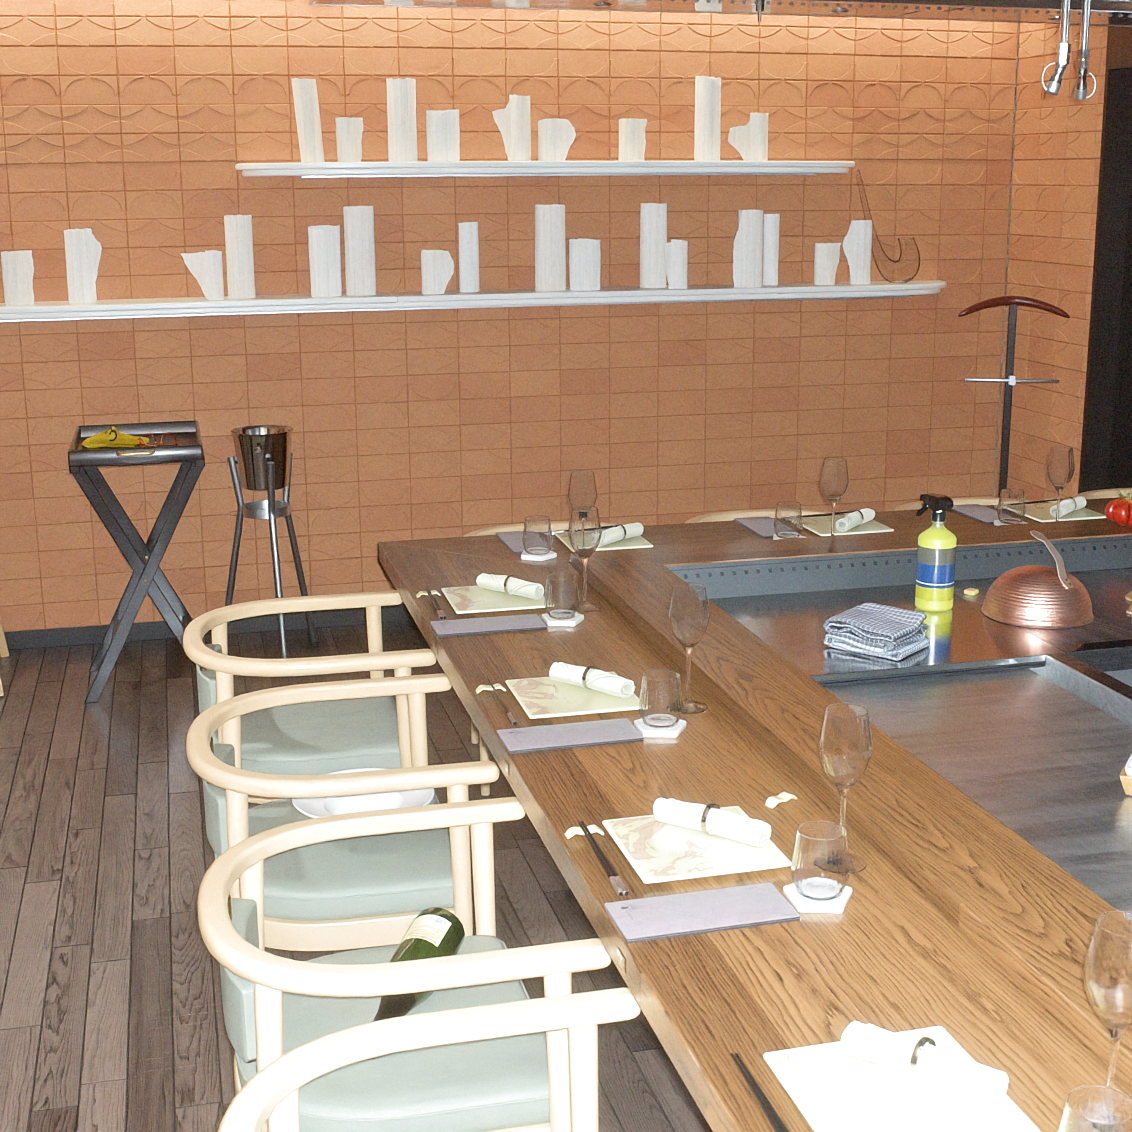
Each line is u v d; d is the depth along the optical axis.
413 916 2.857
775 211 6.164
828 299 6.306
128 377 5.703
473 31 5.721
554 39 5.795
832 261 6.095
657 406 6.234
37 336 5.591
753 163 5.837
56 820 4.257
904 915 2.024
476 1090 2.191
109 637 5.549
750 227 5.929
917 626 3.239
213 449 5.844
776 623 3.473
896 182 6.262
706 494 6.369
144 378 5.718
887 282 6.258
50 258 5.544
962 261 6.411
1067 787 2.590
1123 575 3.877
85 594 5.848
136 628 5.928
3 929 3.629
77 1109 2.915
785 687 2.798
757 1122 1.578
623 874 2.152
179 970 3.440
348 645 5.866
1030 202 6.257
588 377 6.137
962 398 6.556
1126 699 2.956
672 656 3.071
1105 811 2.489
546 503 6.215
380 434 5.987
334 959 2.562
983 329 6.502
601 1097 2.955
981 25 6.190
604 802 2.403
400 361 5.941
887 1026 1.756
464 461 6.093
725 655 2.988
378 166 5.505
